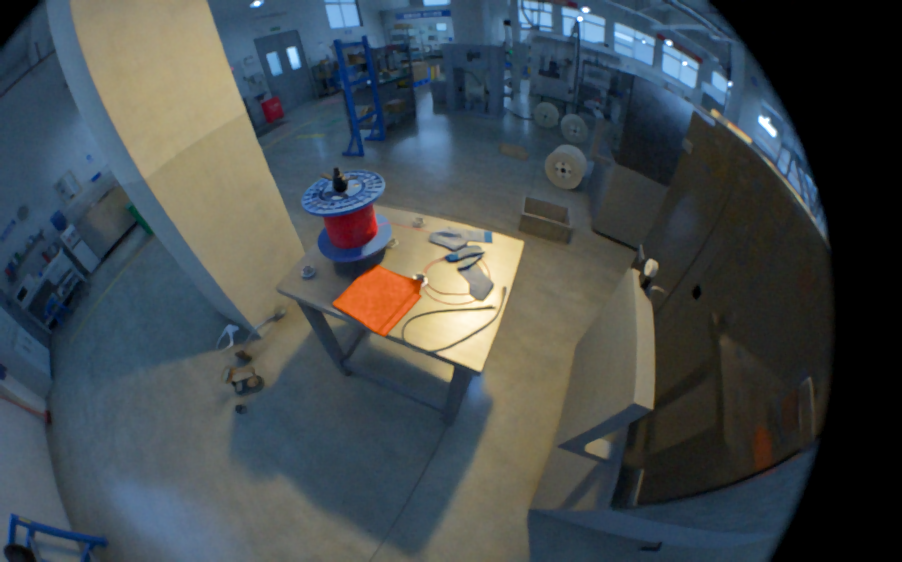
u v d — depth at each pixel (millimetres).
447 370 1435
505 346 1449
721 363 483
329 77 6045
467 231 922
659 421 496
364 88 2868
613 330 848
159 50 515
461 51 2885
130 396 1662
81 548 860
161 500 1183
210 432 1425
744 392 278
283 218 1555
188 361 1756
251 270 1490
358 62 6395
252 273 1504
